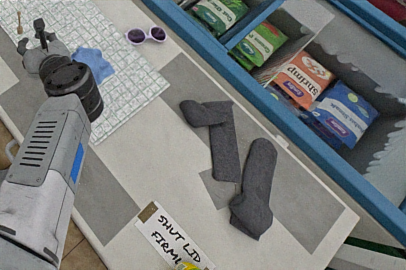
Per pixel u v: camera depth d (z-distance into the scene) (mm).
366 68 937
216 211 613
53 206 197
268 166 644
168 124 685
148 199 619
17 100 699
